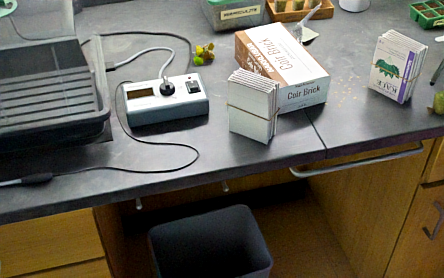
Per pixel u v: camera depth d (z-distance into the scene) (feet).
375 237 4.629
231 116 2.958
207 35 3.837
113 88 3.366
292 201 6.419
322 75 3.078
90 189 2.713
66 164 2.853
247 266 5.244
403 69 3.058
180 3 4.210
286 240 5.984
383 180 4.272
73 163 2.858
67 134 2.936
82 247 3.147
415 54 2.948
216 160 2.860
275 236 6.028
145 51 3.670
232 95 2.848
